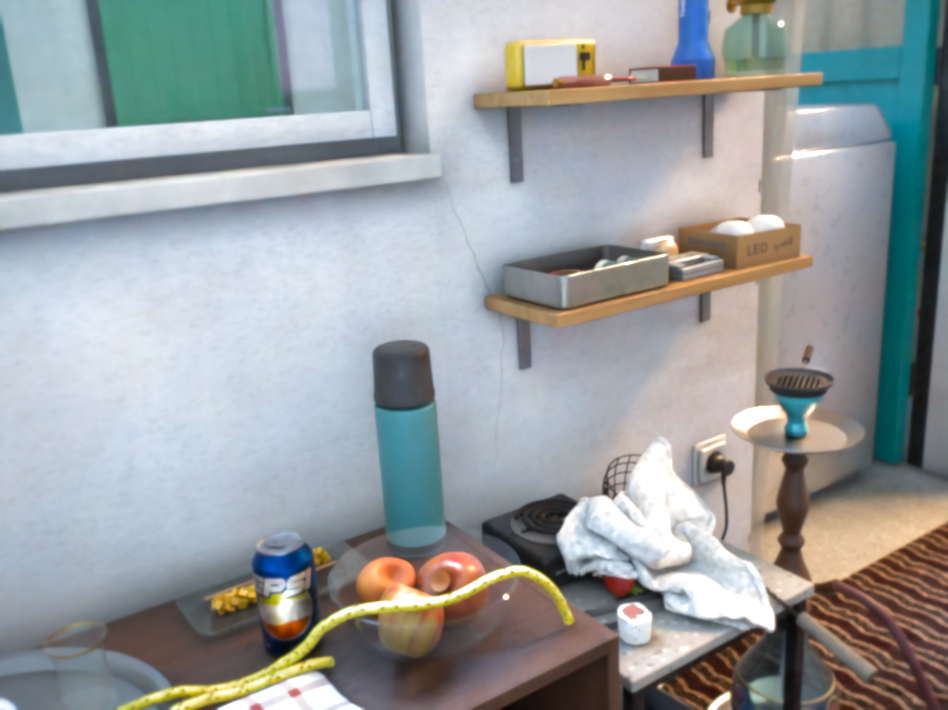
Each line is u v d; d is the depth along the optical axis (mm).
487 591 944
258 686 861
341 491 1176
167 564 1062
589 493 1436
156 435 1023
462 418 1263
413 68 1139
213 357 1042
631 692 999
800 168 1954
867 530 2117
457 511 1292
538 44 1096
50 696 884
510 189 1229
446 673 889
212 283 1024
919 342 2354
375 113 1139
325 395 1134
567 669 899
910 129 2216
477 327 1245
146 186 933
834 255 2090
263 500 1115
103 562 1018
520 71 1094
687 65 1187
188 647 957
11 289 909
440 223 1178
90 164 991
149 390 1008
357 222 1110
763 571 1186
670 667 1016
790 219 1969
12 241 901
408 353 1047
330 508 1172
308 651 874
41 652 934
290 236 1065
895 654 1666
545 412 1348
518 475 1343
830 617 1790
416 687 870
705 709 1552
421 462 1080
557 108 1246
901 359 2360
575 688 997
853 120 2051
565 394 1364
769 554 2038
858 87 2344
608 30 1269
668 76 1167
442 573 924
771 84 1246
